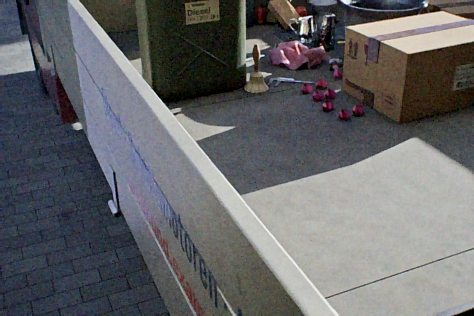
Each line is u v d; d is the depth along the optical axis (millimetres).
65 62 1829
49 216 2966
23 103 4265
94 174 3335
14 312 2362
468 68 1733
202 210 712
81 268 2600
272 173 1468
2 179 3301
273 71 2115
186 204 780
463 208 1317
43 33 2385
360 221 1278
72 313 2352
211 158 1542
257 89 1935
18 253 2702
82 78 1521
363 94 1839
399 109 1693
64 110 2767
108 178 1454
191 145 757
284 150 1576
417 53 1622
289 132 1672
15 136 3785
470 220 1275
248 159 1534
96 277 2544
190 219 776
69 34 1585
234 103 1862
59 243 2765
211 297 756
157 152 878
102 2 2501
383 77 1728
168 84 1842
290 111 1801
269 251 559
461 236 1225
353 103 1848
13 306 2392
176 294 966
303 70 2119
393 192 1381
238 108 1827
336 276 1119
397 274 1125
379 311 1034
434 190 1386
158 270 1074
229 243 639
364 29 1816
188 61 1836
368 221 1278
